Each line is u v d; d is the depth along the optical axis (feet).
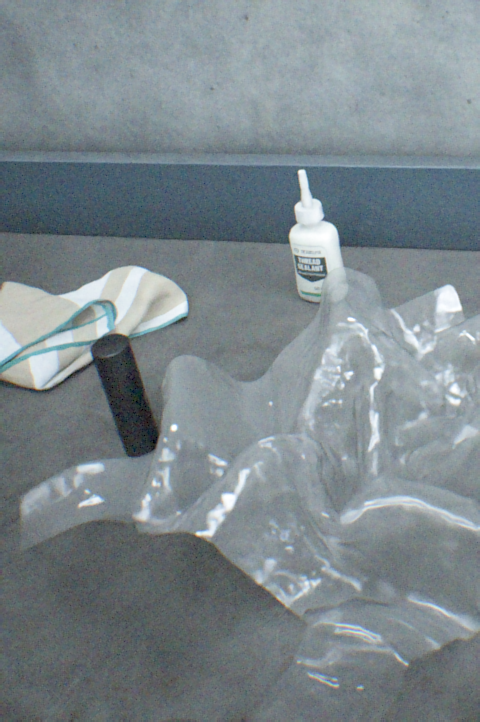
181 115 2.681
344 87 2.512
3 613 1.670
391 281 2.465
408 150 2.562
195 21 2.518
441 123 2.497
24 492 1.929
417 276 2.472
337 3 2.395
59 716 1.485
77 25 2.612
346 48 2.453
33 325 2.366
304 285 2.392
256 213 2.661
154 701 1.491
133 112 2.715
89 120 2.767
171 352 2.296
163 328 2.388
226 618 1.612
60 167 2.746
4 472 1.988
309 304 2.412
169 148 2.749
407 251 2.585
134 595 1.674
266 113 2.610
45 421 2.119
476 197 2.463
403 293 2.410
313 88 2.536
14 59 2.721
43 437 2.072
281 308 2.410
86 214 2.814
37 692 1.527
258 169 2.583
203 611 1.629
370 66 2.462
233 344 2.297
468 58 2.386
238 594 1.653
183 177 2.658
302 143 2.632
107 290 2.475
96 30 2.606
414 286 2.433
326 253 2.331
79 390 2.204
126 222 2.792
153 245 2.764
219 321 2.389
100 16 2.580
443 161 2.468
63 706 1.500
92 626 1.627
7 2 2.629
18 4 2.624
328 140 2.607
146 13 2.541
